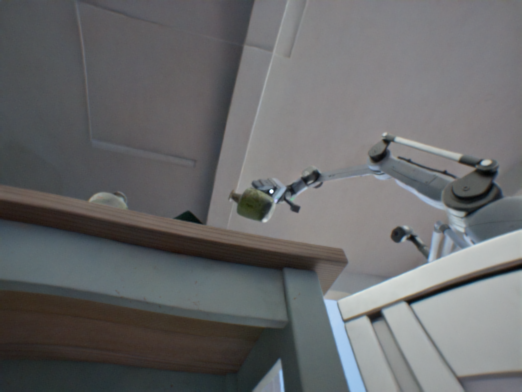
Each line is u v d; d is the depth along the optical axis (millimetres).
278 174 2679
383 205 2957
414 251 3476
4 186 312
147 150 2466
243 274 348
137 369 597
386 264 3616
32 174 2582
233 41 1940
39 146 2395
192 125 2347
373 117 2331
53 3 1749
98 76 2043
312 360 252
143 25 1841
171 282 303
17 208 300
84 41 1885
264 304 312
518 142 2504
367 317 131
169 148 2474
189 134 2398
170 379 598
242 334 497
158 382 586
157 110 2248
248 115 2076
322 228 3138
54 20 1804
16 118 2225
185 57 1997
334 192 2829
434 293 123
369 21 1861
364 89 2177
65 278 264
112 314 451
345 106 2270
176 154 2514
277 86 2162
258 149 2510
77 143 2394
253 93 1972
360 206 2955
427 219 3118
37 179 2621
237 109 2045
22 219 311
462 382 94
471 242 335
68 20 1804
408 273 134
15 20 1808
